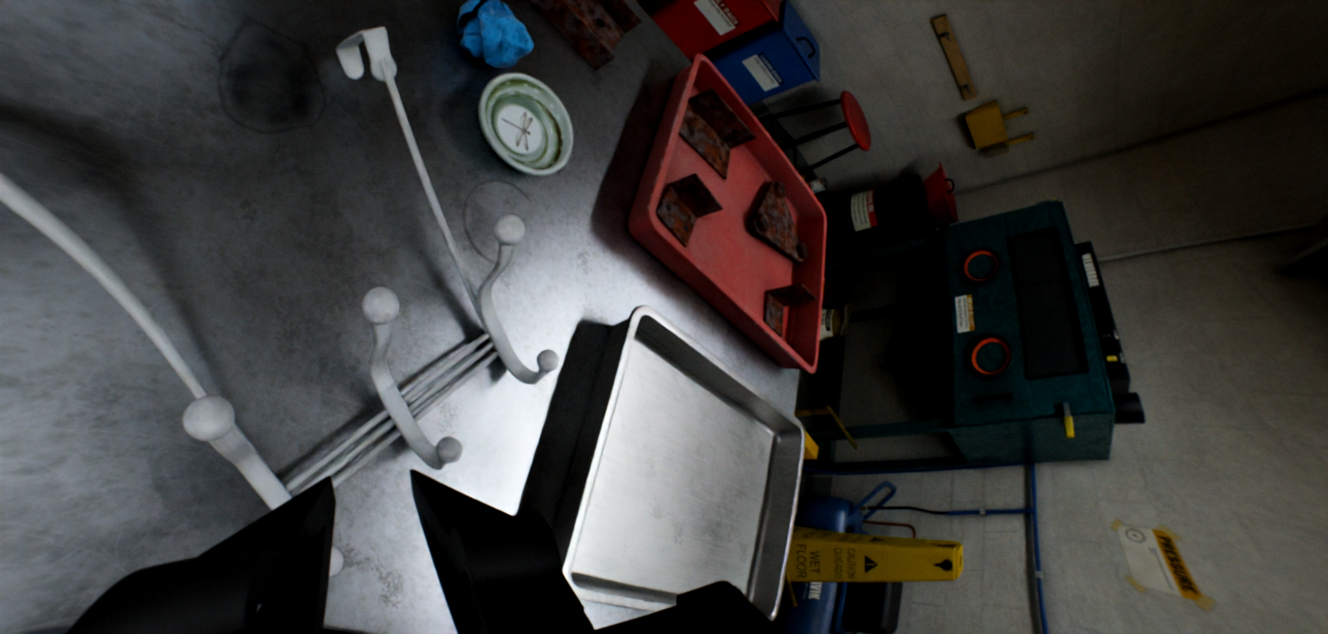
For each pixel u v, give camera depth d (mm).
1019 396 1494
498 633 82
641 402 485
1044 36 1812
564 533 373
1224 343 1585
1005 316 1663
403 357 329
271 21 281
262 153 271
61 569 191
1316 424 1413
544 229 441
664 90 614
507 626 83
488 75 419
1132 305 1812
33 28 213
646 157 563
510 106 422
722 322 614
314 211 295
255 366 254
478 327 378
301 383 273
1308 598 1296
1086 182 2192
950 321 1837
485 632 86
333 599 257
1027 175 2460
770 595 546
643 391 490
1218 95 1865
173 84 239
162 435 214
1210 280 1690
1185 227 1819
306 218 290
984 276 1797
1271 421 1450
